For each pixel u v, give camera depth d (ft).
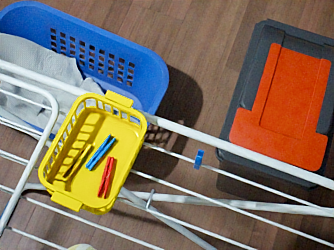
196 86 7.361
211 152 7.028
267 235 6.680
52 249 6.448
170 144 7.031
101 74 7.198
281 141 5.400
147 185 6.811
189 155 6.993
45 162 3.608
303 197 6.888
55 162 3.800
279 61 5.766
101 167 3.848
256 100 5.531
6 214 3.629
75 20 6.686
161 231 6.612
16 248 6.425
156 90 6.680
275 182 5.829
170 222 5.480
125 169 3.627
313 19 7.882
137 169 6.879
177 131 4.006
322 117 5.509
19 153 6.854
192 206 6.751
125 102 3.805
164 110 7.201
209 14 7.796
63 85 4.066
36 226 6.535
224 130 5.607
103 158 3.874
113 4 7.751
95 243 6.507
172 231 6.620
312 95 5.616
